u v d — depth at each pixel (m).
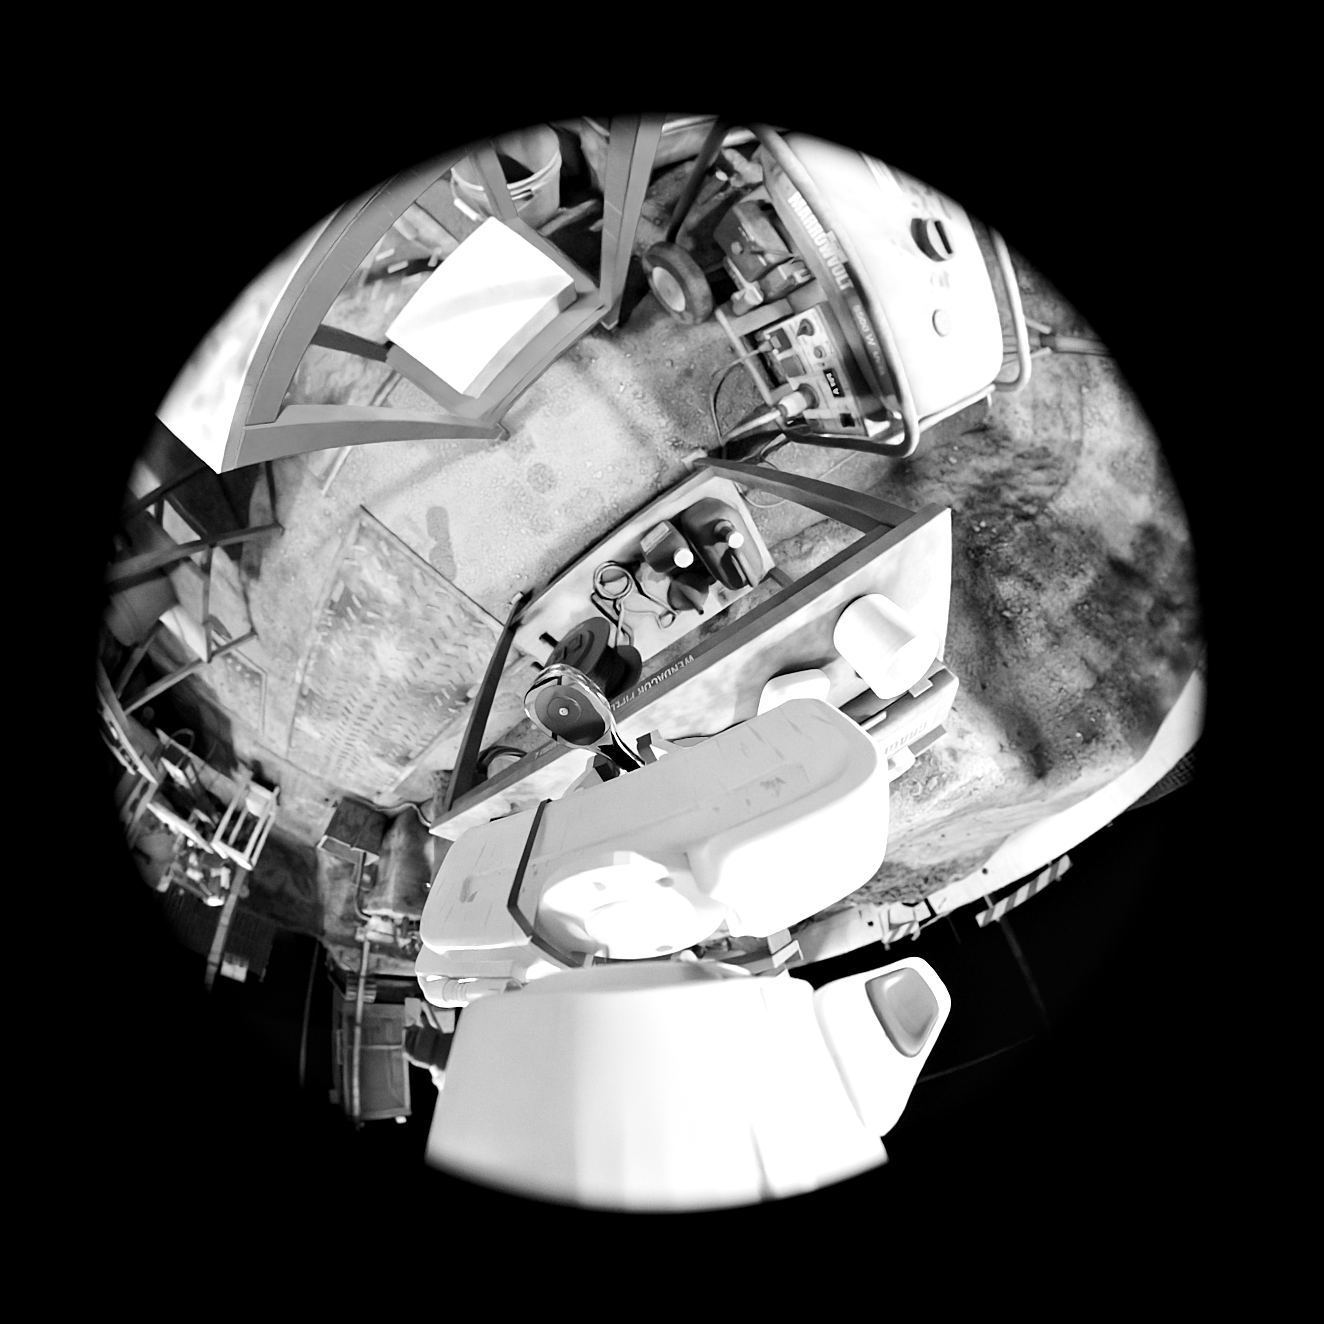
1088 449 0.389
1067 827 1.356
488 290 0.297
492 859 0.108
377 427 0.223
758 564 0.756
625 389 0.701
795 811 0.069
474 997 0.058
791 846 0.064
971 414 0.735
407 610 0.998
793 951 0.342
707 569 0.918
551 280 0.312
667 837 0.093
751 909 0.071
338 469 0.616
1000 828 0.921
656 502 0.780
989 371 0.259
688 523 0.727
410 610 1.004
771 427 0.816
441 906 0.086
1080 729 0.406
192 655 0.715
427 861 1.743
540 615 0.925
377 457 0.647
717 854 0.067
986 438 0.749
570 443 0.781
